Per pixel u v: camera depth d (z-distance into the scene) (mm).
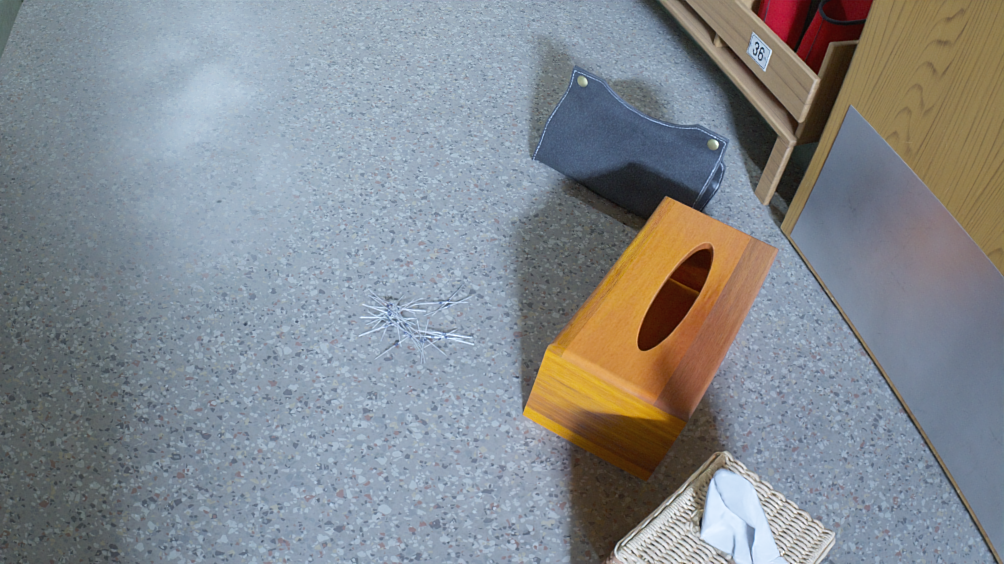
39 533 560
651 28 1467
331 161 1083
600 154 1043
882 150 792
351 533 615
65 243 895
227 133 1115
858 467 656
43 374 724
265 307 851
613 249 966
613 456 685
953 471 602
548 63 1336
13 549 537
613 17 1492
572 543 611
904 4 756
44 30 1304
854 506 612
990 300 604
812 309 870
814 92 944
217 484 646
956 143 677
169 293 852
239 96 1193
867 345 789
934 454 651
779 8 1071
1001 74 615
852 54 926
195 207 980
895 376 730
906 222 745
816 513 613
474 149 1127
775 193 1068
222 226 956
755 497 448
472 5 1490
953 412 625
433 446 709
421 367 796
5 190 958
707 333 690
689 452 699
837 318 854
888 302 761
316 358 796
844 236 852
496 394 769
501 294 894
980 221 634
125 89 1181
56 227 916
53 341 765
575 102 1089
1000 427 551
